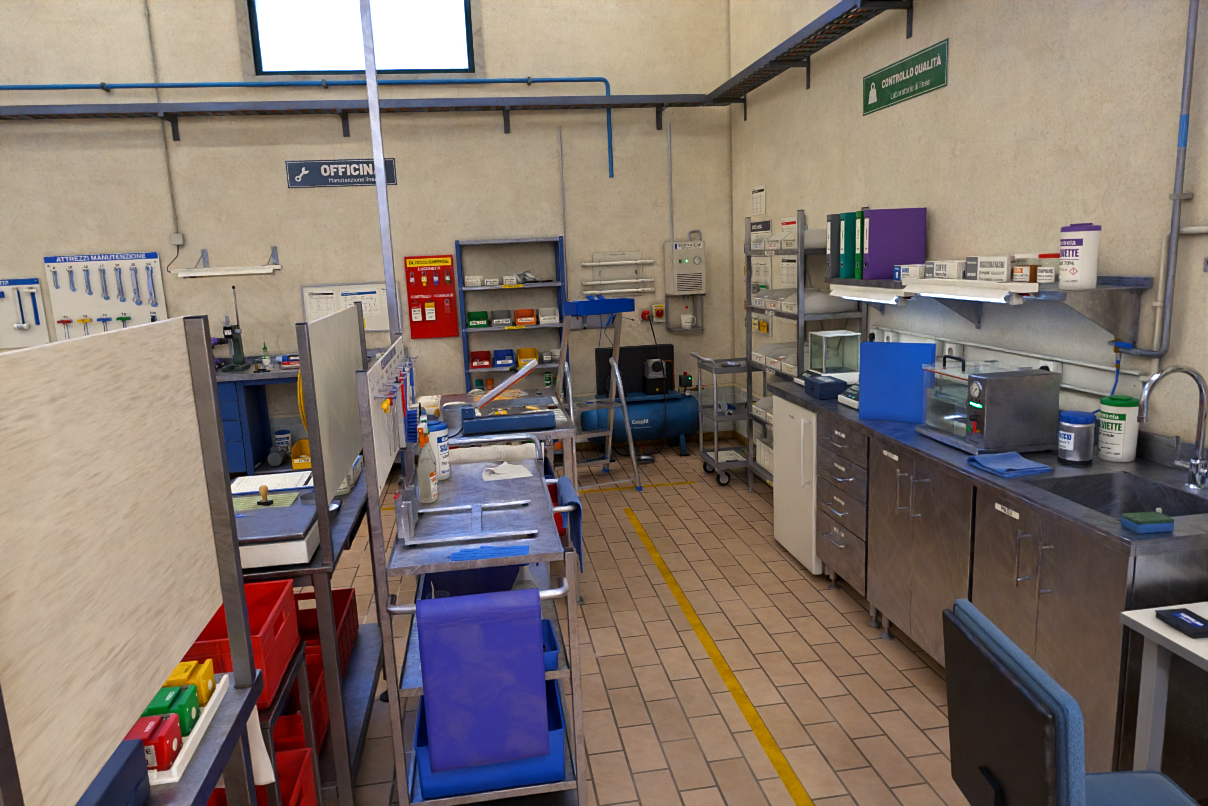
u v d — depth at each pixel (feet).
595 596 12.882
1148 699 6.227
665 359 21.773
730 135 21.453
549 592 6.629
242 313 20.371
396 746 6.953
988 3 10.668
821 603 12.274
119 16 18.807
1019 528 7.798
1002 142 10.589
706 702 9.747
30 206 19.220
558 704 7.679
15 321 19.572
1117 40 8.618
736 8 20.328
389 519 17.170
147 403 3.823
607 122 20.665
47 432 2.938
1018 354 10.515
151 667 3.661
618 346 18.373
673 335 22.178
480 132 20.477
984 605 8.452
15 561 2.686
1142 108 8.363
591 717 9.541
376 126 10.977
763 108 18.981
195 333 4.375
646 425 21.071
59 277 19.520
